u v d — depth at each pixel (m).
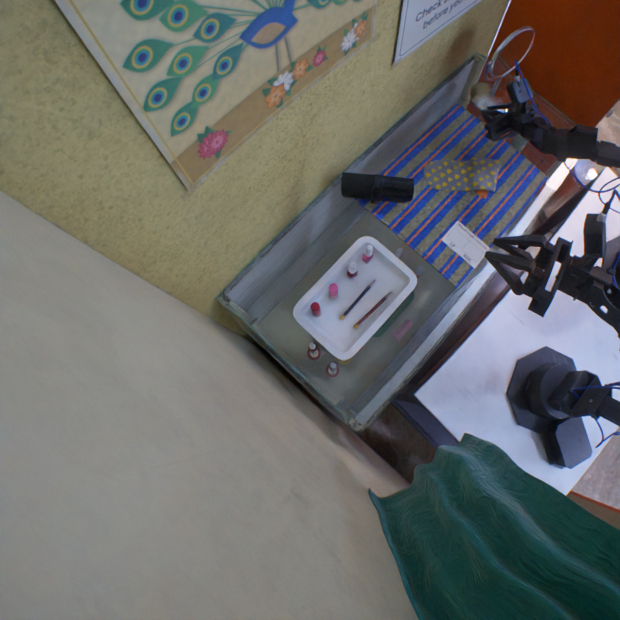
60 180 0.349
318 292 0.870
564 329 0.851
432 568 0.309
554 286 0.468
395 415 1.716
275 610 0.141
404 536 0.427
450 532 0.360
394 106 0.888
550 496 0.288
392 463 1.669
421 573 0.331
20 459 0.104
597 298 0.431
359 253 0.893
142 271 0.594
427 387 0.851
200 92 0.410
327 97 0.638
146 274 0.610
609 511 1.095
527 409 0.811
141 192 0.467
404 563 0.354
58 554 0.086
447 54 0.879
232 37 0.377
